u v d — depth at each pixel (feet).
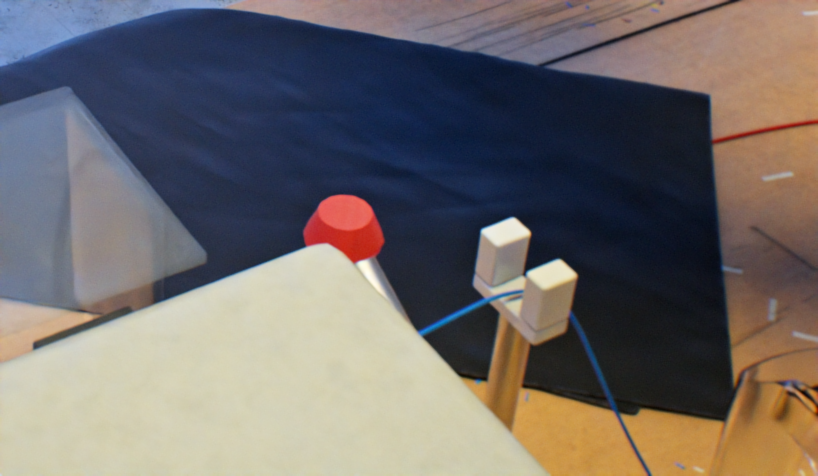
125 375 0.974
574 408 1.862
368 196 2.168
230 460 0.918
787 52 2.472
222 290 1.036
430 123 2.302
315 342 0.997
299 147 2.258
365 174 2.208
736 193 2.188
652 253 2.072
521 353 1.465
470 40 2.500
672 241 2.091
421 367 0.979
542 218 2.124
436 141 2.269
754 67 2.439
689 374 1.896
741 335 1.961
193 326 1.009
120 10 3.180
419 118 2.310
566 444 1.816
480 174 2.207
